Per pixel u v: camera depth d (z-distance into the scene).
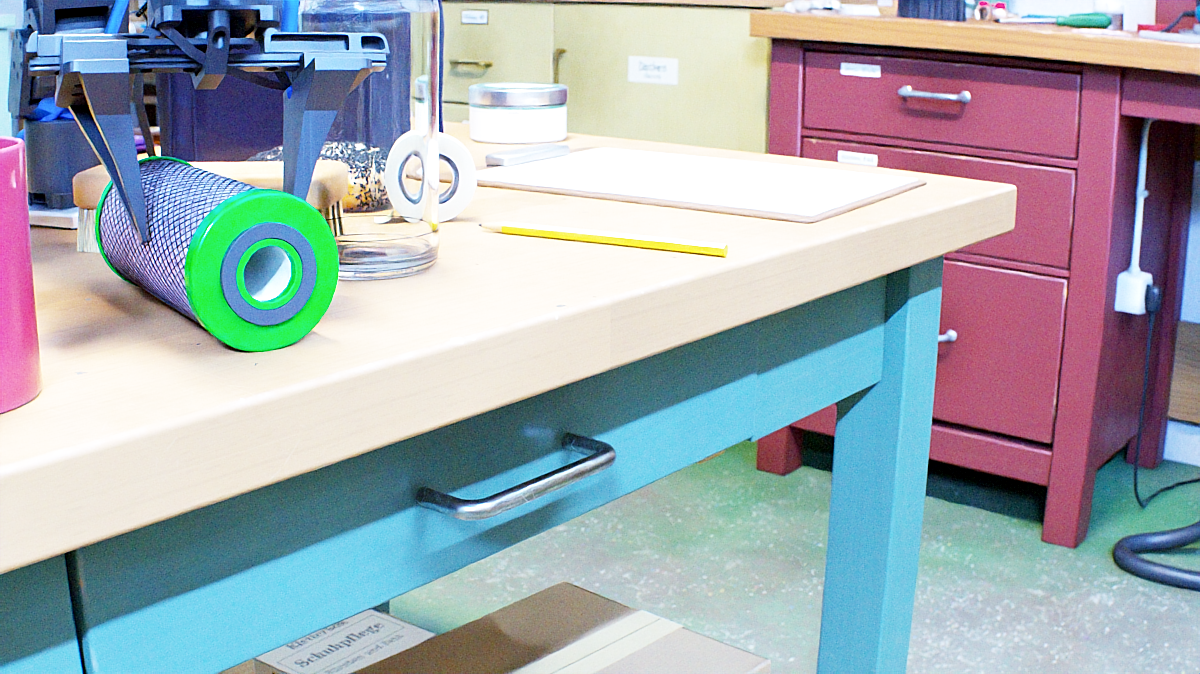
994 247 2.222
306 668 1.301
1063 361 2.175
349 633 1.378
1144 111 2.014
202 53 0.588
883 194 0.978
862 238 0.864
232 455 0.501
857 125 2.342
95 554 0.521
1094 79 2.047
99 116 0.567
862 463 1.083
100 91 0.560
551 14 2.866
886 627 1.104
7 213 0.468
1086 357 2.147
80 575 0.518
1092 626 1.940
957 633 1.937
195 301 0.543
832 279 0.841
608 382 0.772
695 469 2.615
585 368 0.661
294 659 1.318
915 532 1.115
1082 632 1.922
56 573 0.512
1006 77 2.148
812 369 0.965
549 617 1.207
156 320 0.615
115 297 0.659
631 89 2.769
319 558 0.620
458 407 0.595
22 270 0.482
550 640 1.163
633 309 0.683
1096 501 2.433
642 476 0.814
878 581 1.093
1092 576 2.113
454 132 1.350
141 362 0.547
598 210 0.909
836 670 1.135
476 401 0.604
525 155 1.095
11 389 0.479
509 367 0.617
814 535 2.303
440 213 0.859
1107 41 1.973
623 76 2.776
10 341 0.476
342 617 0.637
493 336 0.606
